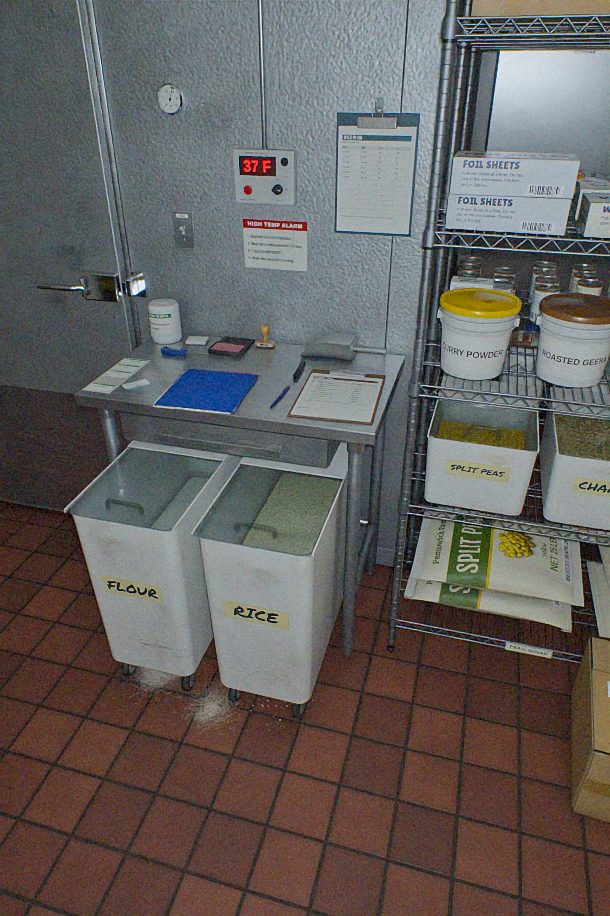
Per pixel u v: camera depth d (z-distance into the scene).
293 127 1.821
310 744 1.868
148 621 1.852
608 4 1.198
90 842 1.633
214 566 1.654
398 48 1.657
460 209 1.434
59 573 2.505
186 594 1.795
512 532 2.098
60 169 2.022
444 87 1.299
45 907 1.506
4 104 1.964
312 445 1.709
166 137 1.931
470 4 1.560
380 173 1.800
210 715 1.952
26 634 2.234
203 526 1.661
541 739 1.880
